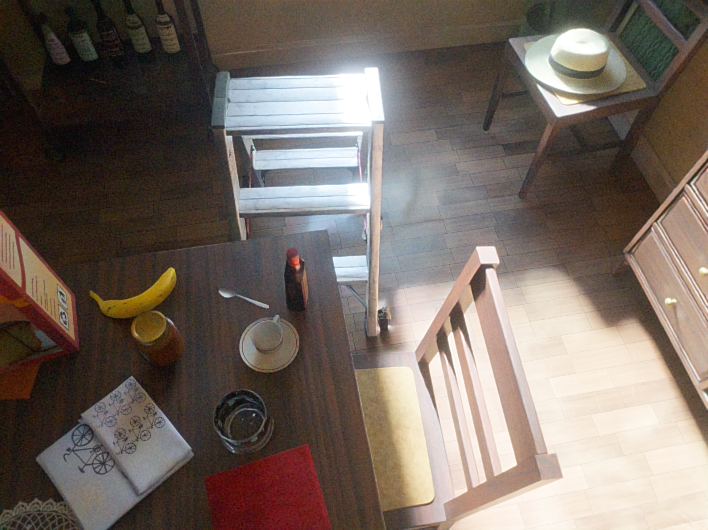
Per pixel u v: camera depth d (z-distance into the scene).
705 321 1.547
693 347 1.609
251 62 2.538
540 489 1.595
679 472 1.628
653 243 1.718
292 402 0.950
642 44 1.927
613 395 1.750
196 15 2.227
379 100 1.344
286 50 2.517
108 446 0.889
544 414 1.713
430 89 2.506
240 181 2.192
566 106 1.811
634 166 2.279
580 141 2.064
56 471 0.870
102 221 2.073
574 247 2.054
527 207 2.151
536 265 2.008
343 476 0.887
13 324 0.860
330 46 2.543
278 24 2.413
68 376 0.966
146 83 2.194
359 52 2.602
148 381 0.964
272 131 1.314
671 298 1.673
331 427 0.928
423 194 2.175
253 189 1.494
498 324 0.877
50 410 0.934
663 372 1.796
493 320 0.895
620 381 1.776
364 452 0.907
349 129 1.324
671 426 1.701
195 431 0.920
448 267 1.995
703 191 1.483
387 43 2.588
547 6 2.295
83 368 0.975
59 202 2.117
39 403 0.940
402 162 2.264
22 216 2.077
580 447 1.661
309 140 2.320
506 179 2.226
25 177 2.180
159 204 2.121
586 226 2.108
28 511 0.848
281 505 0.858
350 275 1.632
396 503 1.147
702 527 1.549
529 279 1.975
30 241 2.018
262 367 0.970
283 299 1.057
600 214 2.140
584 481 1.609
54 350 0.960
